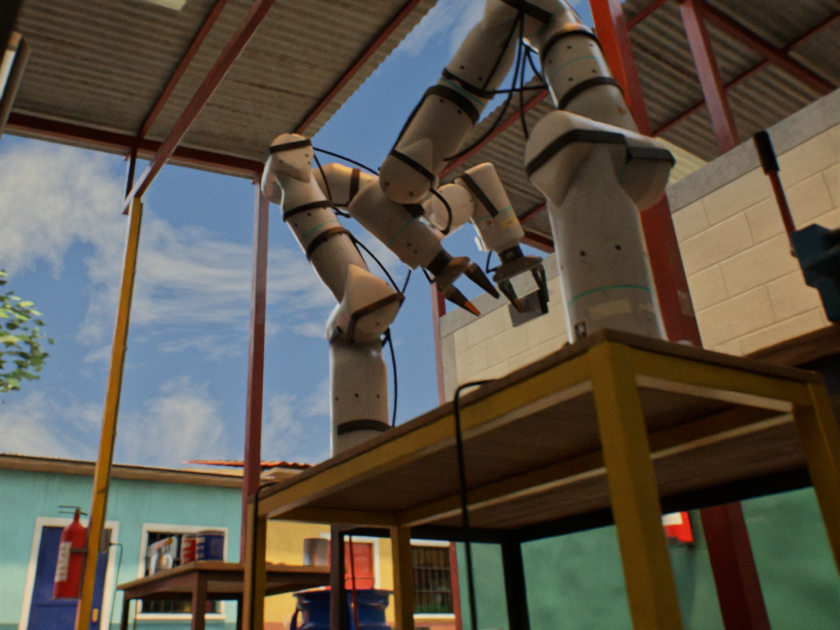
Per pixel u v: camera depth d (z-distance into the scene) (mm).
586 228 1092
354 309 1638
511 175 6324
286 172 1765
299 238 1745
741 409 1059
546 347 4862
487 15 1428
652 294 1055
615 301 1032
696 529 3724
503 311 5291
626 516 763
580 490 1891
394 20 4476
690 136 5838
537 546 4557
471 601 881
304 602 2674
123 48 4482
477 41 1440
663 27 4914
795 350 1104
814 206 3584
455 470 1387
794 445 1536
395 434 1170
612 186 1115
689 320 2304
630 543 752
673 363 873
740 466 1697
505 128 5753
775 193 1208
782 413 1007
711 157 6046
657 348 868
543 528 2320
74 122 5064
